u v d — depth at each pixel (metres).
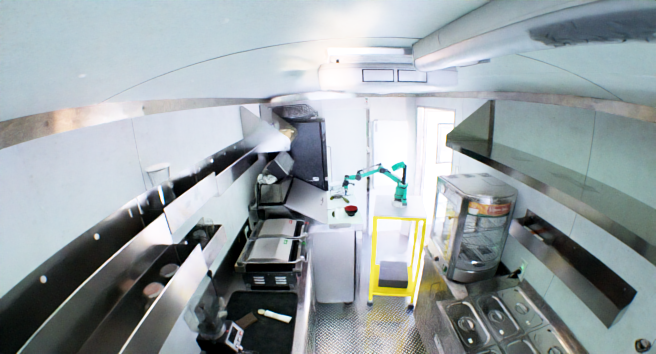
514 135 1.212
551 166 0.851
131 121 0.667
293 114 3.045
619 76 0.300
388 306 2.262
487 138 1.466
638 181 0.430
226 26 0.308
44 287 0.309
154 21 0.219
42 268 0.315
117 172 0.608
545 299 0.915
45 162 0.350
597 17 0.090
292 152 2.518
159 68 0.431
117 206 0.603
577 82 0.525
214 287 1.165
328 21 0.354
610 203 0.456
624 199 0.458
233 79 0.858
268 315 1.161
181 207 0.814
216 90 1.055
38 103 0.273
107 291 0.426
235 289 1.381
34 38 0.115
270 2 0.253
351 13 0.320
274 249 1.431
